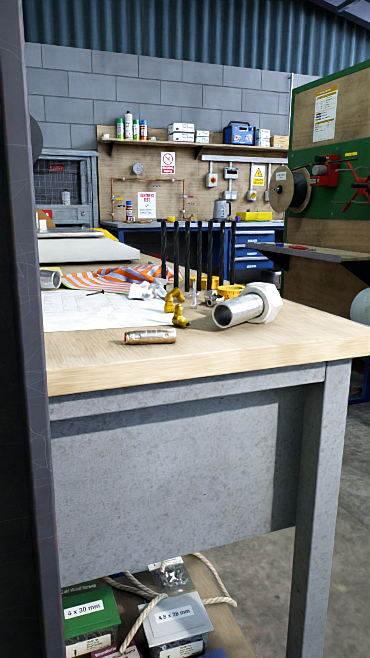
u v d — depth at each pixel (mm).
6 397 287
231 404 627
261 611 1273
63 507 576
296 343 543
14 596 319
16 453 297
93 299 782
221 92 4917
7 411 289
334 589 1348
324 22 5397
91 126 4550
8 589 317
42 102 4354
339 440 629
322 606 693
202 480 639
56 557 243
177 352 503
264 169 5262
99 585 1041
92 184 4078
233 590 1343
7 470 297
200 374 508
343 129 2779
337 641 1187
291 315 677
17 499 304
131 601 1055
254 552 1491
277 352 536
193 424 614
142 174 4804
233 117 5024
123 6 4621
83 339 550
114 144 4641
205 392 539
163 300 780
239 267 4638
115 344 531
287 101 5197
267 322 626
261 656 1146
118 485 595
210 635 973
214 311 577
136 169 4712
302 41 5379
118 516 606
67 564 596
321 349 558
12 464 298
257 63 5252
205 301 774
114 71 4509
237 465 654
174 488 626
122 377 477
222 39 5055
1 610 318
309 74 5463
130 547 623
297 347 545
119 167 4708
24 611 325
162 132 4777
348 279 2844
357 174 2696
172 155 4865
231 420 633
